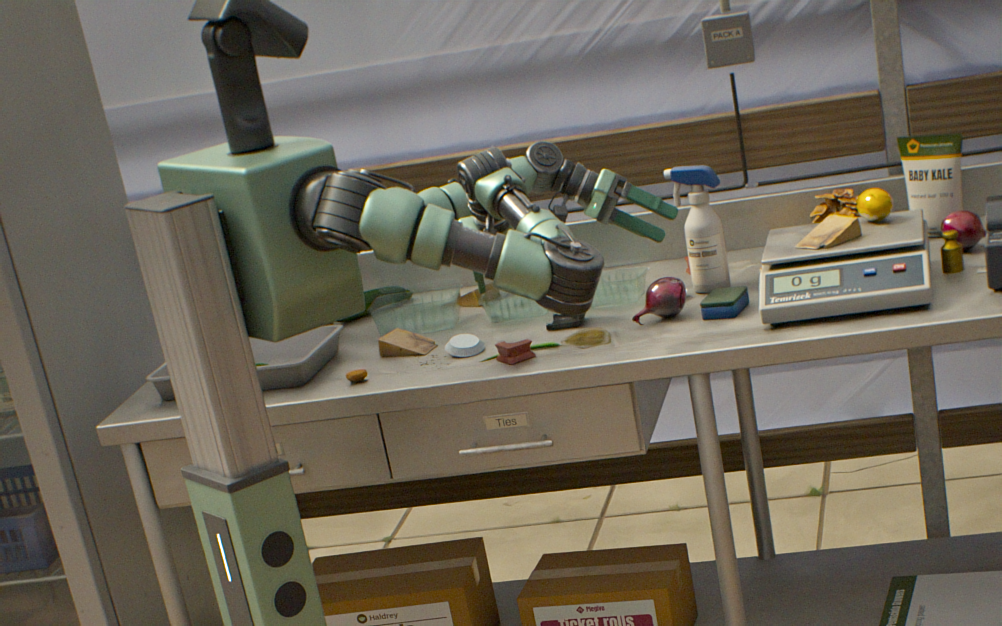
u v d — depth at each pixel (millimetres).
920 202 3646
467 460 3429
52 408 3598
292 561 3086
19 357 3529
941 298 3284
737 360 3245
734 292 3434
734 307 3392
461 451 3379
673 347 3300
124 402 3612
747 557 4117
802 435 4048
